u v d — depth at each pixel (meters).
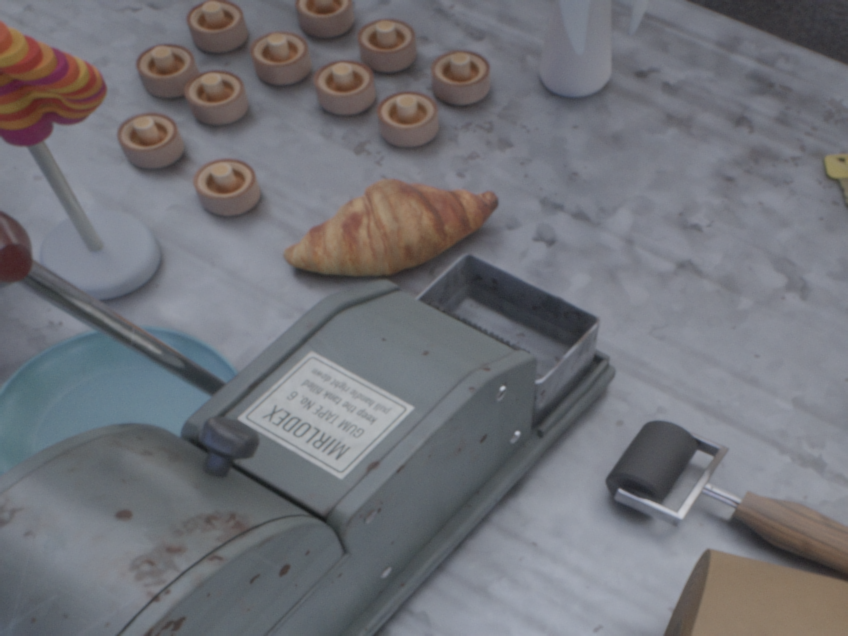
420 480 0.411
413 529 0.447
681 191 0.595
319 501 0.380
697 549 0.500
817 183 0.596
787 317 0.556
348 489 0.382
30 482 0.325
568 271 0.572
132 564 0.311
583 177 0.601
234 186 0.587
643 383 0.540
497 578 0.495
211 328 0.560
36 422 0.530
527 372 0.433
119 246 0.566
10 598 0.311
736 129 0.615
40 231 0.591
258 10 0.666
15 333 0.561
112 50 0.653
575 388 0.516
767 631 0.355
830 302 0.560
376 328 0.414
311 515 0.387
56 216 0.596
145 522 0.320
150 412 0.533
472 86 0.613
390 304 0.434
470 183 0.601
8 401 0.520
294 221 0.591
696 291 0.565
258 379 0.402
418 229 0.545
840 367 0.542
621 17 0.657
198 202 0.598
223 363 0.524
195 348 0.531
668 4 0.661
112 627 0.303
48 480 0.326
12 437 0.518
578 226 0.586
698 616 0.357
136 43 0.655
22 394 0.525
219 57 0.649
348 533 0.384
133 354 0.541
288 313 0.564
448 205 0.552
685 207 0.590
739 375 0.541
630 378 0.542
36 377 0.529
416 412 0.396
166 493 0.331
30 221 0.595
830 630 0.356
